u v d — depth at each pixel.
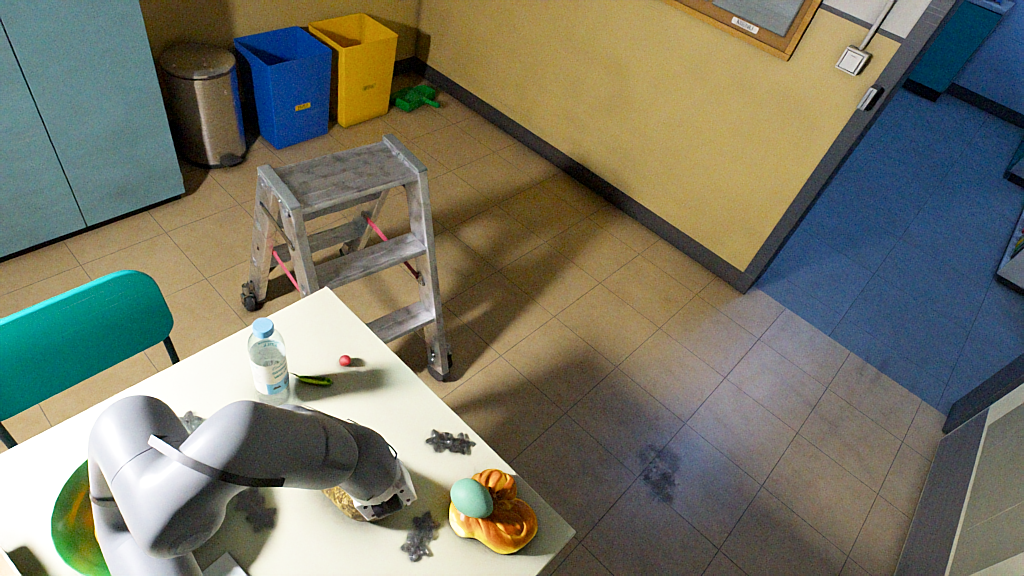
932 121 4.639
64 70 1.871
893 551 1.974
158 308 1.242
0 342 1.035
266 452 0.524
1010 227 3.670
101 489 0.613
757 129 2.369
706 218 2.717
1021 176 4.071
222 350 1.188
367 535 0.991
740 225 2.612
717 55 2.347
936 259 3.260
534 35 2.926
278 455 0.538
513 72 3.130
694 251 2.842
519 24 2.960
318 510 1.005
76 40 1.843
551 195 3.025
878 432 2.321
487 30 3.123
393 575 0.955
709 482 2.035
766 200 2.477
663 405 2.229
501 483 1.059
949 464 2.102
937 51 4.722
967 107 5.002
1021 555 1.416
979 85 4.969
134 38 1.963
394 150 1.752
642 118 2.715
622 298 2.592
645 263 2.784
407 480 0.821
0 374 1.062
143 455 0.530
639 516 1.904
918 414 2.426
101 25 1.868
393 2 3.244
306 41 2.848
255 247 1.918
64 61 1.855
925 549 1.835
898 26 1.899
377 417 1.147
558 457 2.001
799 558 1.898
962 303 3.018
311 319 1.281
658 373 2.333
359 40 3.168
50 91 1.879
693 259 2.867
